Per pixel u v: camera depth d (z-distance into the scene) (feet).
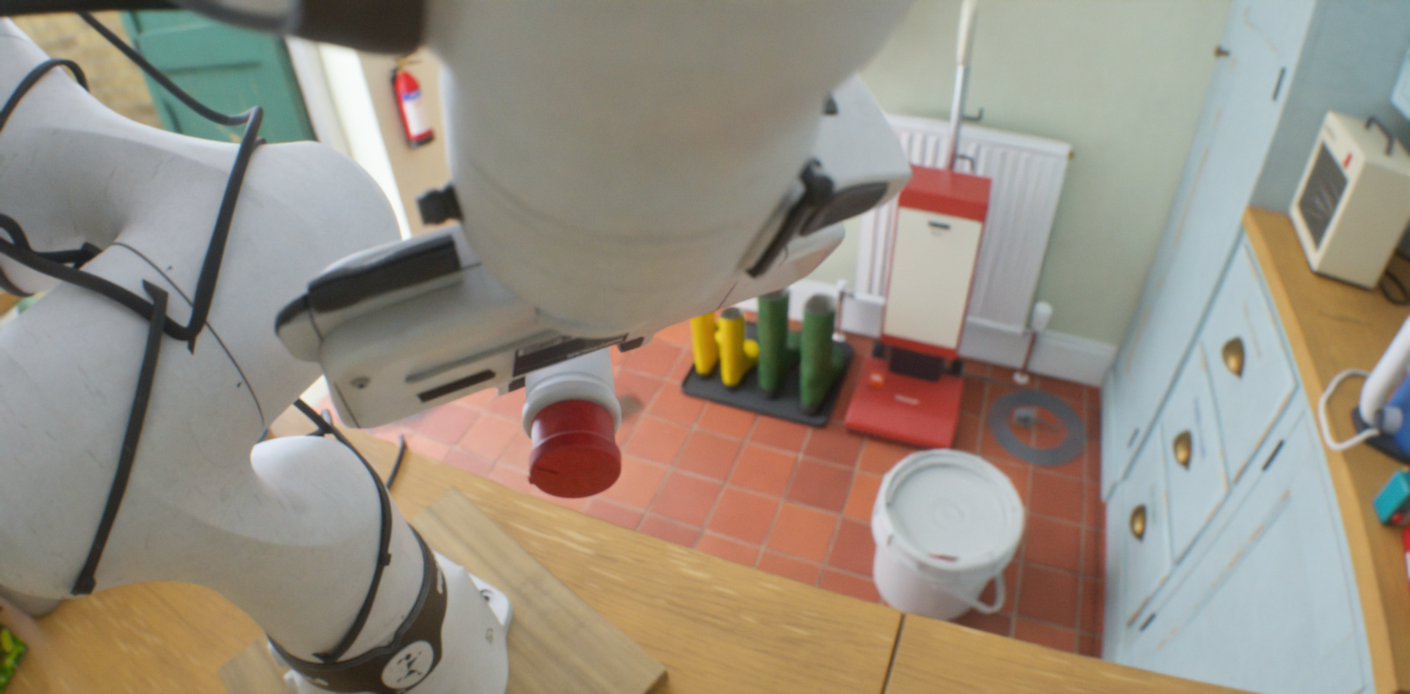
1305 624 2.194
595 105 0.351
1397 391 2.124
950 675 1.613
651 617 1.800
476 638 1.532
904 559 4.385
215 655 1.703
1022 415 6.084
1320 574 2.152
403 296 0.650
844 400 6.561
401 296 0.648
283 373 0.903
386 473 2.214
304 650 1.147
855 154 0.621
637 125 0.365
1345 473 2.074
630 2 0.277
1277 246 3.177
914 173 5.256
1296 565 2.396
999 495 4.659
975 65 5.146
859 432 6.130
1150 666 3.660
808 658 1.685
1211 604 3.123
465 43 0.364
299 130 6.906
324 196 0.951
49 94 0.795
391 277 0.609
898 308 5.774
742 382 6.742
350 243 0.974
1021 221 5.605
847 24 0.306
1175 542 3.706
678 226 0.457
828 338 5.853
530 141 0.409
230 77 6.906
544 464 0.889
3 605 1.773
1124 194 5.261
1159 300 5.204
